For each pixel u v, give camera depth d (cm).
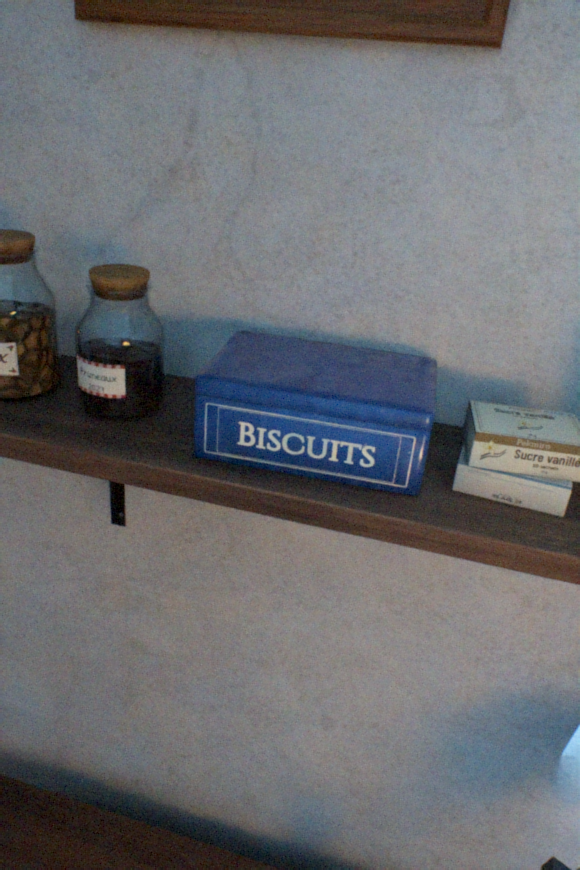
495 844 103.4
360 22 61.9
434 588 87.5
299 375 64.4
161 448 67.4
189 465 64.9
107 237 79.9
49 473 97.1
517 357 72.8
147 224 77.9
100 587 103.7
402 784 103.5
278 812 114.1
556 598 83.4
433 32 60.7
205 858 106.9
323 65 66.4
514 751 95.0
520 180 65.8
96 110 74.1
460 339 73.6
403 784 103.5
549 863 66.9
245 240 75.6
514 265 69.1
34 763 127.3
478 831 103.2
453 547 59.0
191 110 71.4
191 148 73.0
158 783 119.6
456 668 91.8
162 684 108.9
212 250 77.1
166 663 106.6
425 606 89.1
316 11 62.9
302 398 61.0
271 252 75.3
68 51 72.4
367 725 100.5
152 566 99.1
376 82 65.7
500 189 66.6
